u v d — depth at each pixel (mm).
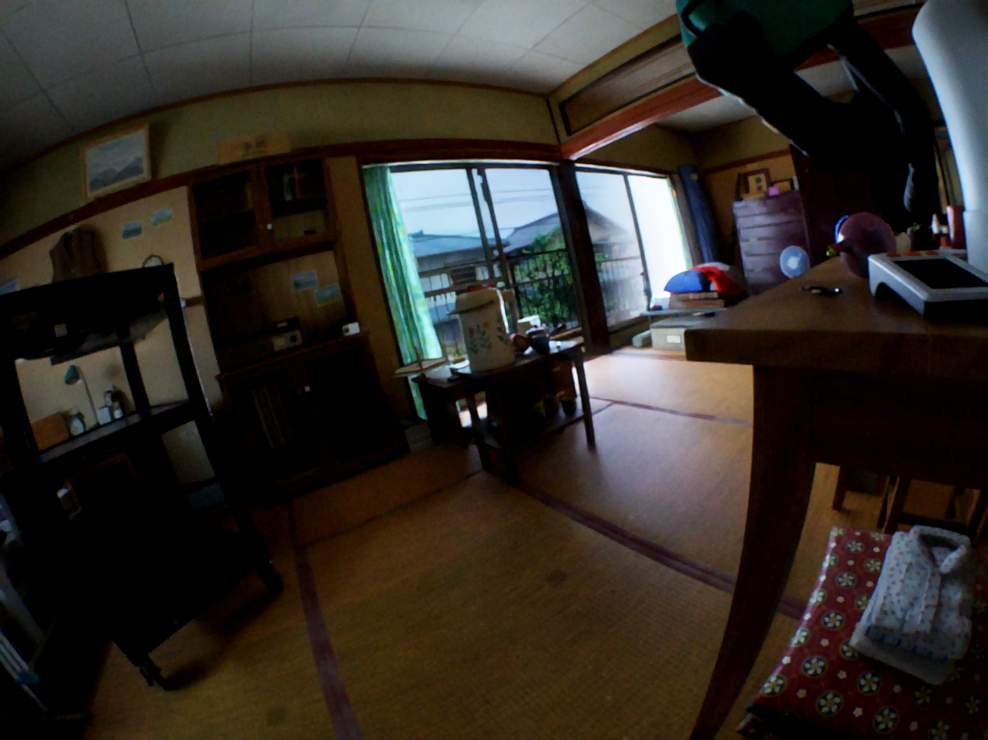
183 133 1420
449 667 653
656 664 548
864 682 215
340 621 822
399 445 1905
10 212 783
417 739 470
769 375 206
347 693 584
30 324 495
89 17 420
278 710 513
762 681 409
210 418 834
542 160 2838
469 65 2115
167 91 1202
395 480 1680
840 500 711
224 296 1675
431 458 1860
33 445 591
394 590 940
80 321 526
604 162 3179
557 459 1566
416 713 534
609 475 1334
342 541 1227
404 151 2189
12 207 786
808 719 229
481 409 2500
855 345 129
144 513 1148
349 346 1741
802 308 202
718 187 4087
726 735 340
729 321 214
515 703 538
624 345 3432
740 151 3622
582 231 3031
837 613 349
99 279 547
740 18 81
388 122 2106
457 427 1884
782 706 269
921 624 186
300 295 1909
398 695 582
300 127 1811
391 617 831
